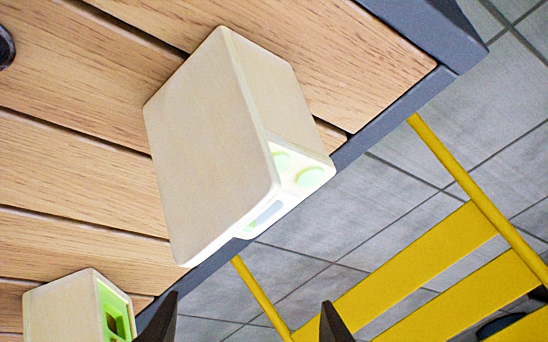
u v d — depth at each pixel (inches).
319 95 18.43
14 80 15.01
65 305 21.85
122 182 19.18
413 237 95.39
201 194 14.01
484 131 76.90
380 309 36.69
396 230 91.95
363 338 126.46
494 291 32.65
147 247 22.51
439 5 17.53
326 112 19.16
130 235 21.69
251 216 12.96
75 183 18.62
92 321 21.27
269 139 13.50
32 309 22.09
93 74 15.47
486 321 139.24
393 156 75.73
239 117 13.76
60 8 13.80
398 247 96.79
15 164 17.31
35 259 21.17
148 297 25.69
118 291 24.01
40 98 15.64
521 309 138.46
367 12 16.52
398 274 35.59
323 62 17.37
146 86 16.25
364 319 37.45
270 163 12.90
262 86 14.85
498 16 61.23
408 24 17.11
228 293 93.29
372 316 37.09
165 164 15.26
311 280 97.82
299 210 79.78
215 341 106.51
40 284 22.57
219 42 14.98
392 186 81.42
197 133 14.67
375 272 36.42
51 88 15.48
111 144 17.91
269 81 15.31
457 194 88.04
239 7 15.07
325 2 15.69
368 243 92.86
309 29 16.25
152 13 14.53
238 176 13.29
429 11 16.95
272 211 15.70
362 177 77.61
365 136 20.72
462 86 68.36
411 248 34.83
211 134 14.30
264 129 13.61
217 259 24.61
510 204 95.28
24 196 18.47
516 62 67.67
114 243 21.71
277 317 41.29
